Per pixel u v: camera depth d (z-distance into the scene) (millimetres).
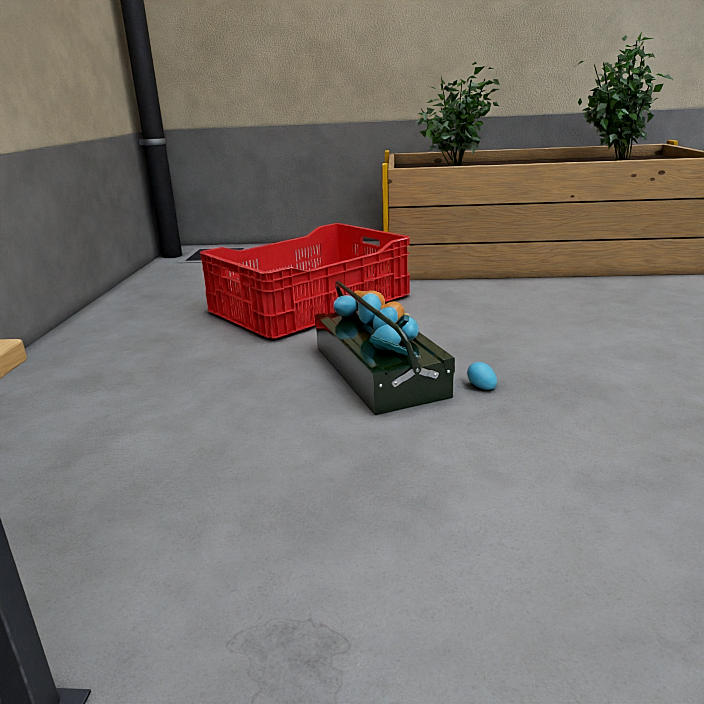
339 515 1036
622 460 1153
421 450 1214
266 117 2784
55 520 1056
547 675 739
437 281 2285
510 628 805
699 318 1820
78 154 2139
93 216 2240
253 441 1272
